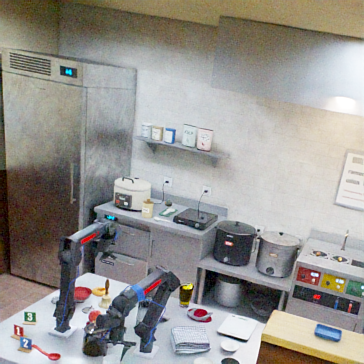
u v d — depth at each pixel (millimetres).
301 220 4066
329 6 1908
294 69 2903
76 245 1960
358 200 3850
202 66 3836
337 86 2869
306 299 3615
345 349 1894
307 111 3730
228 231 3697
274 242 3630
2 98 3678
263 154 3953
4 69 3469
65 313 2059
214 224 3966
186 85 3928
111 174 4041
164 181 4289
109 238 2201
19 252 4054
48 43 3998
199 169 4164
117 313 1817
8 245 4191
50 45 4027
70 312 2068
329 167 3838
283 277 3771
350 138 3711
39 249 3979
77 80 3337
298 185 3964
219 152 4003
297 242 3727
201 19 3388
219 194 4195
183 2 2629
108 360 1894
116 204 3876
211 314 2412
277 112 3798
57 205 3766
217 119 3957
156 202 4276
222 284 3953
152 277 1919
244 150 3987
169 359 2062
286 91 2963
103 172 3909
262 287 4408
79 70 3306
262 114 3837
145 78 4006
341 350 1881
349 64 2807
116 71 3695
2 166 3869
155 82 3994
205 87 3890
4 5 3462
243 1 2193
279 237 3706
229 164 4069
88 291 2426
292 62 2892
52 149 3593
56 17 4007
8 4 3494
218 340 2276
